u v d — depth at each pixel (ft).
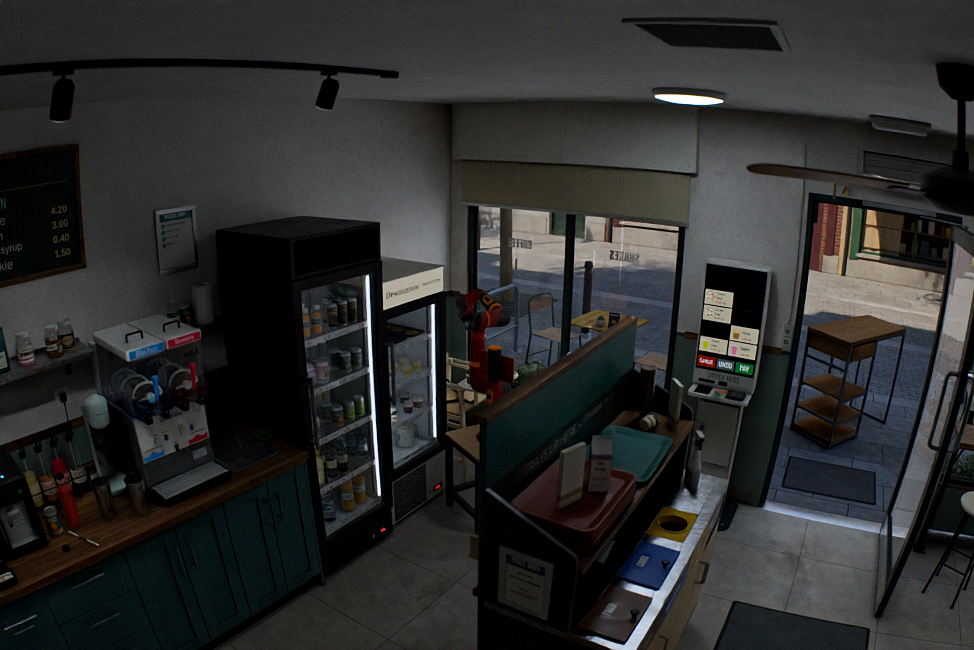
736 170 11.697
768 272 11.223
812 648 8.222
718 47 4.533
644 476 7.232
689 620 9.478
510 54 6.049
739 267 11.539
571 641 5.787
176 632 7.702
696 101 8.581
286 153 11.132
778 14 3.144
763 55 4.696
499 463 6.084
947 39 2.649
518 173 14.418
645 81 7.953
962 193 3.287
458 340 16.655
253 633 9.010
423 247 15.161
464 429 13.097
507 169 14.556
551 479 6.857
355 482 11.703
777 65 5.115
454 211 15.807
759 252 11.809
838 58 4.163
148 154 8.675
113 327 8.181
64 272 7.690
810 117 10.545
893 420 16.583
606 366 8.215
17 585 5.435
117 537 6.872
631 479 6.717
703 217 12.332
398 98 12.755
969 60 2.959
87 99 7.094
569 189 13.794
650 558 6.933
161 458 8.094
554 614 5.826
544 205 14.236
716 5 3.196
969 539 9.081
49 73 4.426
